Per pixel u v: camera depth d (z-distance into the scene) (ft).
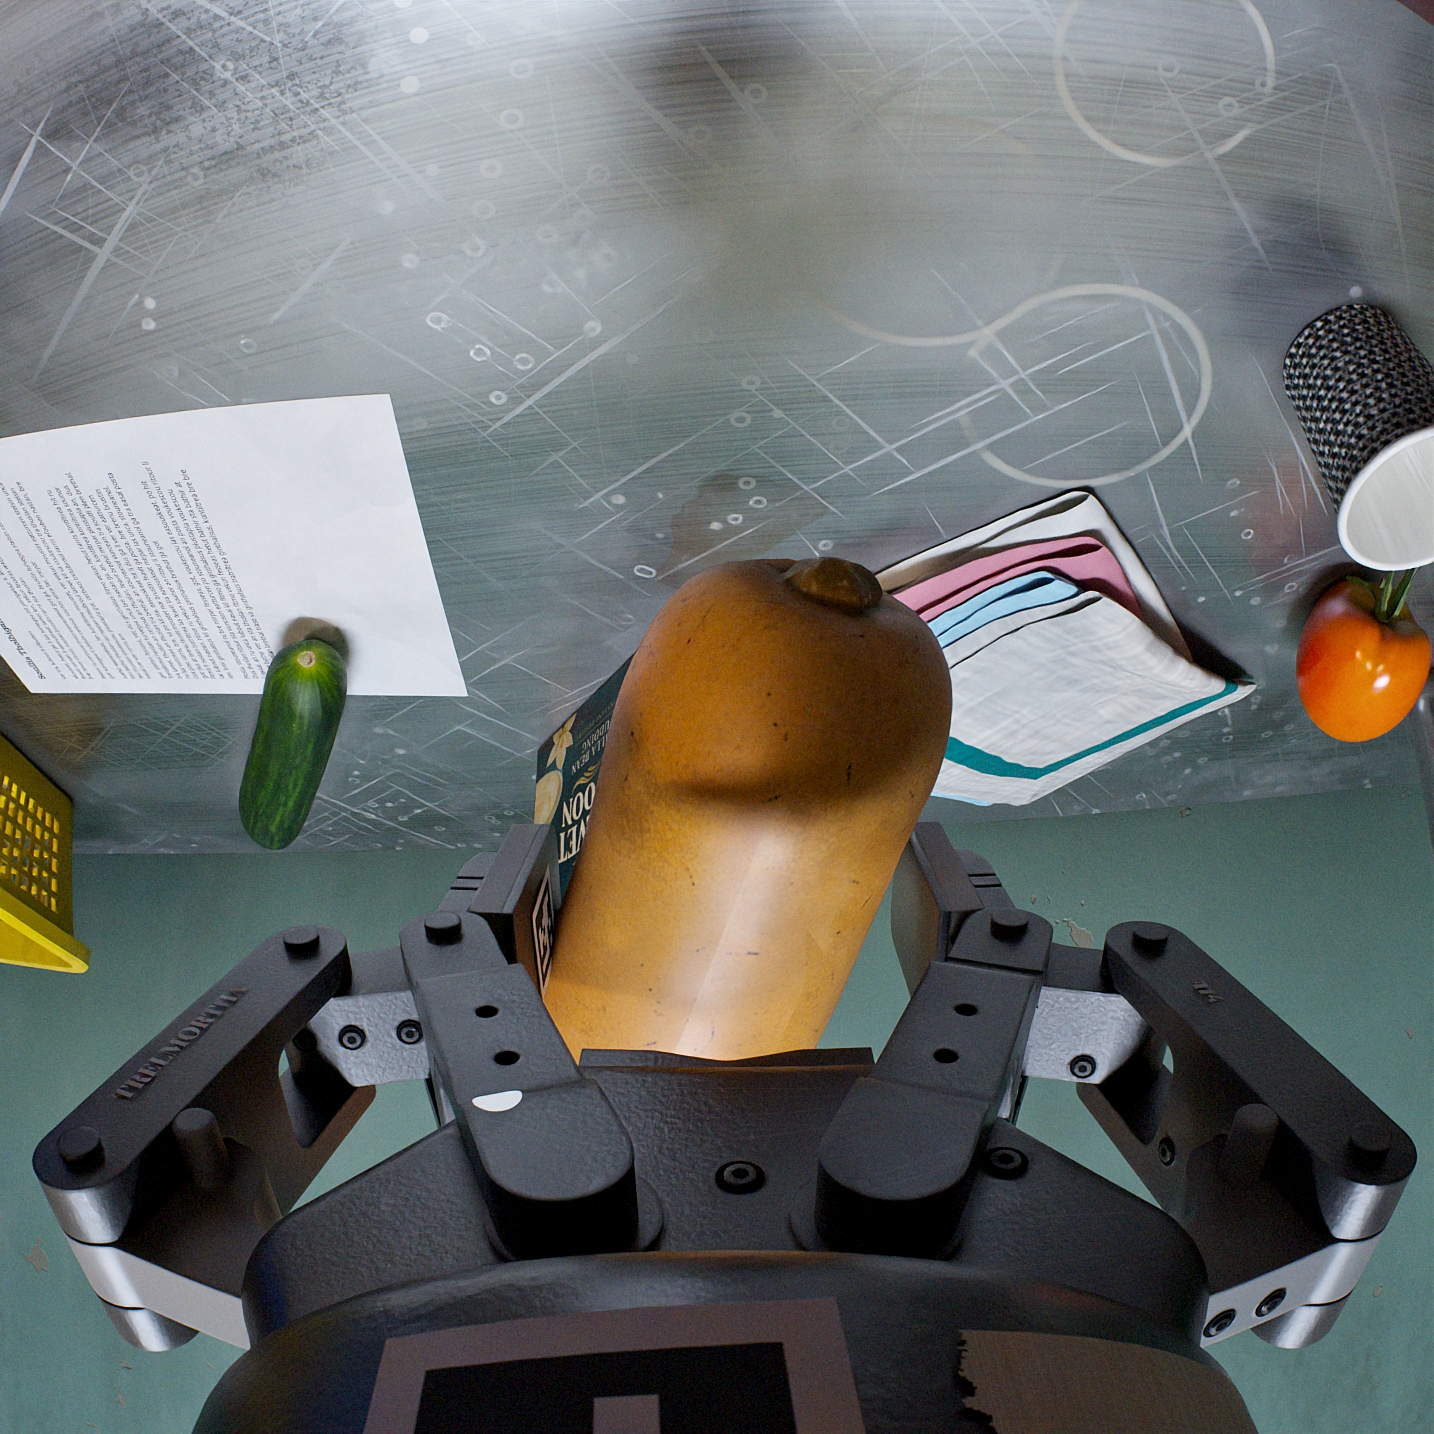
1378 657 1.006
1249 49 0.540
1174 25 0.539
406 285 0.793
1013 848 1.783
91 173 0.630
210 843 1.851
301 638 1.254
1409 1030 1.466
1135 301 0.790
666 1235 0.245
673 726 0.438
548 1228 0.224
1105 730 1.349
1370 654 1.013
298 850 1.864
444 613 1.215
